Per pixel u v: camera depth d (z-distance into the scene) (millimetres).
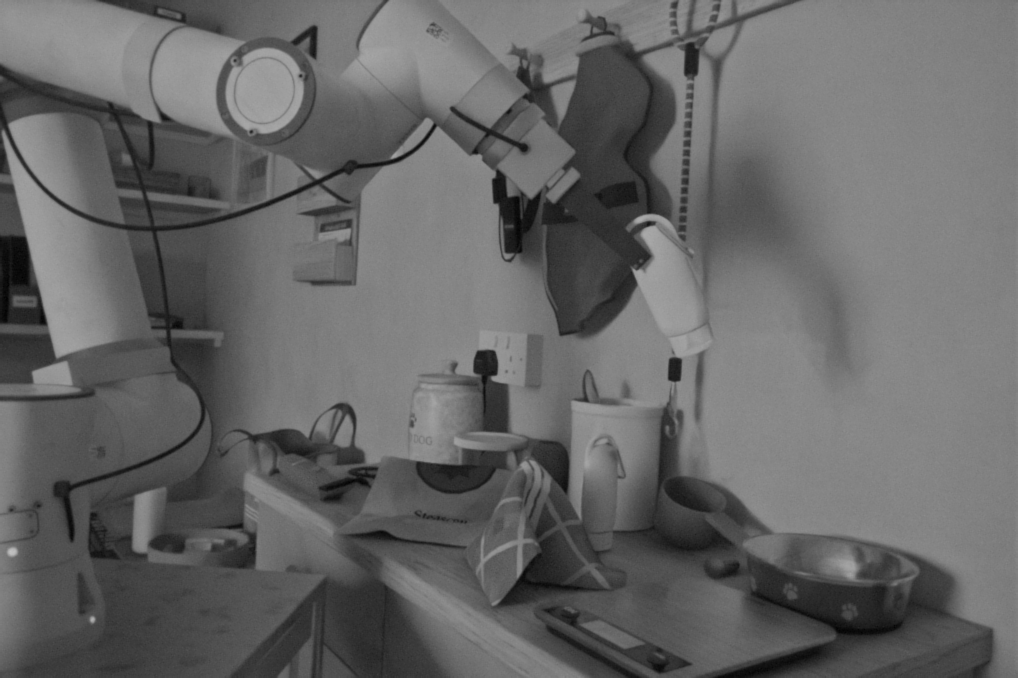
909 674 677
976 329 781
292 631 797
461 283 1580
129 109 2755
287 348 2385
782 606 746
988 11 782
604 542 948
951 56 810
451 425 1343
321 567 1084
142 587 831
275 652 752
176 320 2924
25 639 640
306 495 1157
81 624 678
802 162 950
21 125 806
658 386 1130
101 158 842
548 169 699
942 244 811
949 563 794
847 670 644
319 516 1047
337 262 1961
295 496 1147
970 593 777
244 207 2735
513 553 764
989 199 775
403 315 1779
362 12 2023
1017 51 759
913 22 844
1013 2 764
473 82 685
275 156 2540
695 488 1021
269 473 1273
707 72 1076
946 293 806
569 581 803
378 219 1902
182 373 815
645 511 1050
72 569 684
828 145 922
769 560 852
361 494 1181
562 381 1308
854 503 880
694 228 1086
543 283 1360
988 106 779
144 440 768
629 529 1040
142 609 772
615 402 1152
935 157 820
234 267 2867
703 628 665
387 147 717
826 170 923
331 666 1044
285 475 1220
